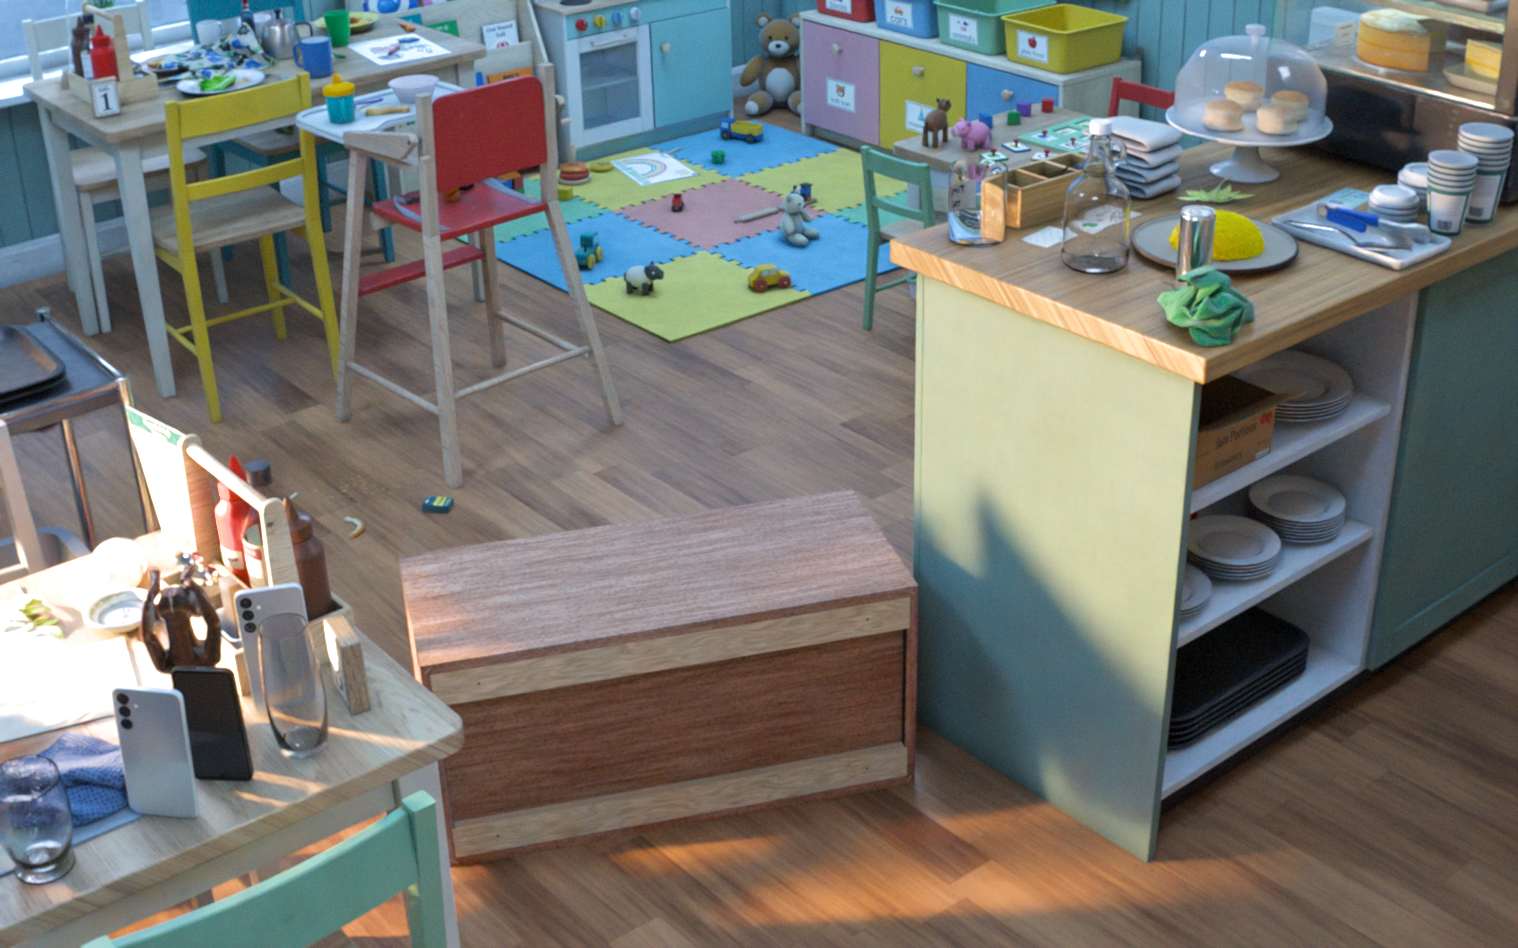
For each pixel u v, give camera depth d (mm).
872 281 4942
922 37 6052
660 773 3057
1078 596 2907
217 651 2004
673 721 3017
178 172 4277
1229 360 2557
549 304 5228
